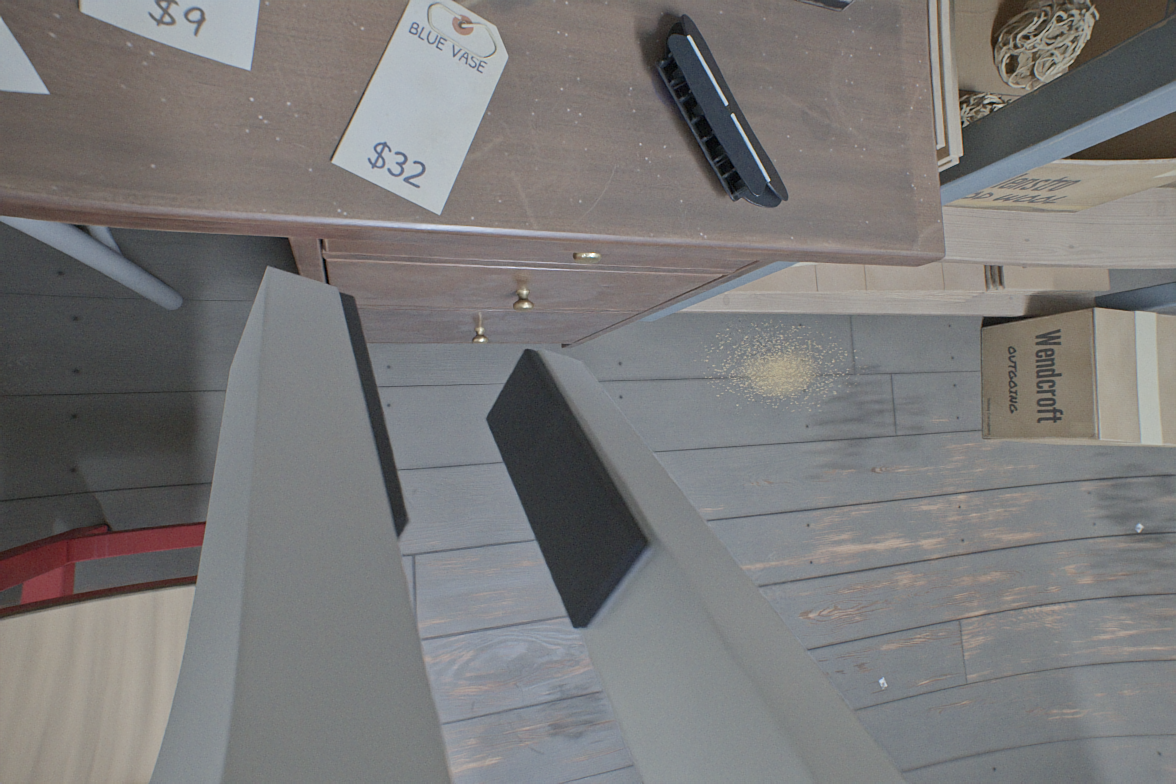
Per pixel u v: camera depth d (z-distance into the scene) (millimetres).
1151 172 797
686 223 381
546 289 660
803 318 1337
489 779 1048
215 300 969
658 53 384
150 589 443
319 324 58
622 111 372
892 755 1323
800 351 1328
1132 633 1574
